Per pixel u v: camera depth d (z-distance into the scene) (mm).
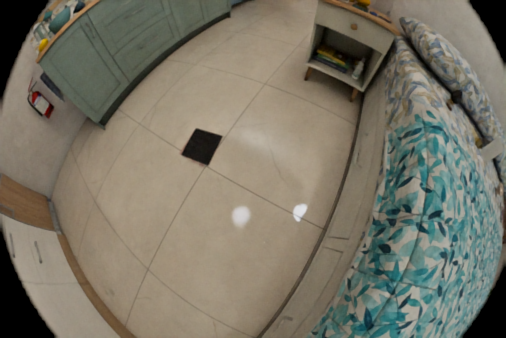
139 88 979
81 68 439
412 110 282
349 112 845
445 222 134
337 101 873
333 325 187
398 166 281
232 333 455
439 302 75
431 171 181
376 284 172
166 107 879
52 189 661
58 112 583
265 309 507
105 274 505
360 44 717
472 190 141
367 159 510
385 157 340
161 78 996
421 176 197
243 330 463
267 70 970
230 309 506
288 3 1669
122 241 593
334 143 771
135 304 466
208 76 963
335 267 366
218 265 581
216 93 899
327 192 684
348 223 441
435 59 223
